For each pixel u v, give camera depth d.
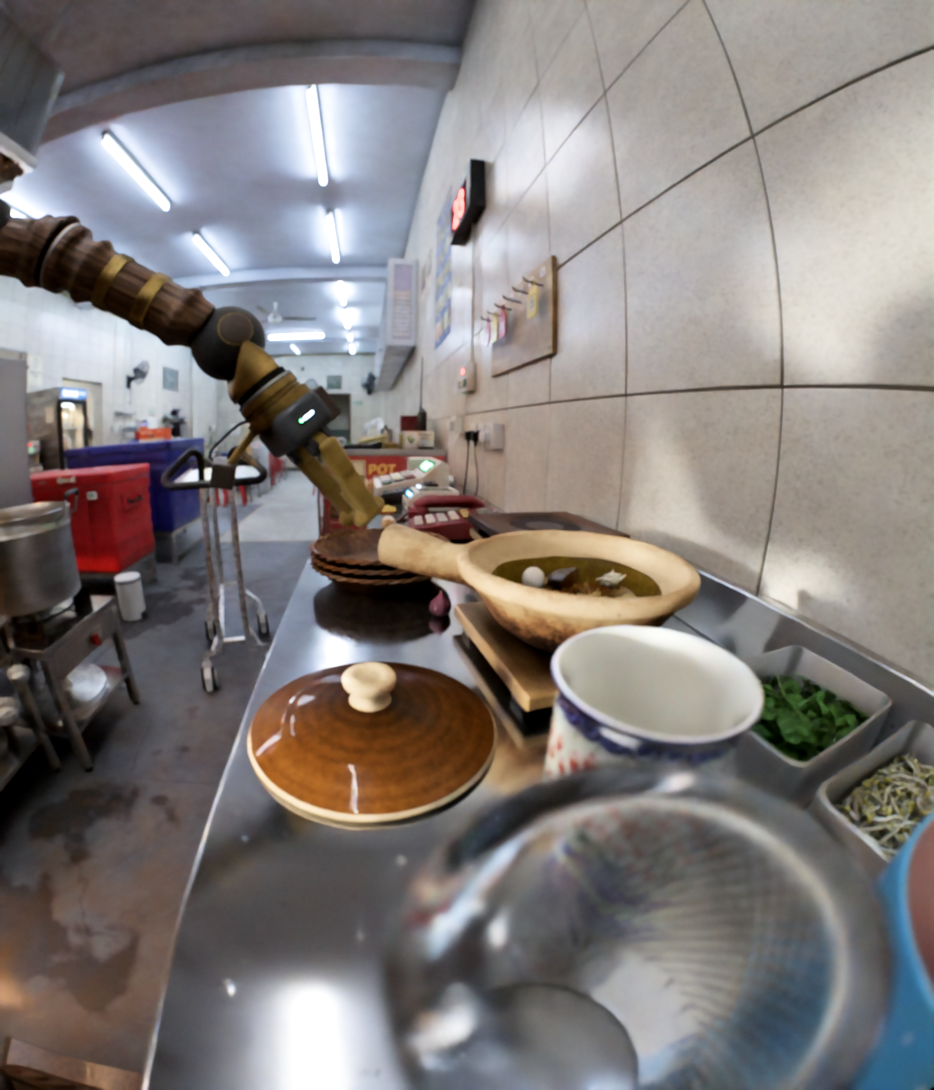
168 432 4.062
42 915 0.512
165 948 0.577
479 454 1.530
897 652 0.205
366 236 4.036
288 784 0.223
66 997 0.338
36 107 0.493
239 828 0.193
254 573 3.255
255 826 0.197
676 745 0.121
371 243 4.233
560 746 0.164
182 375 8.553
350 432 11.863
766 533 0.366
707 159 0.334
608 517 0.695
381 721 0.268
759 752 0.182
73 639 1.116
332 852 0.187
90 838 0.816
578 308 0.740
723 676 0.170
